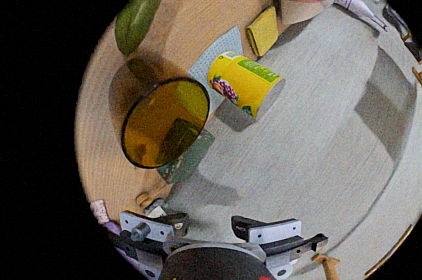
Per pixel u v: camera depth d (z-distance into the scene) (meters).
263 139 0.267
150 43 0.074
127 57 0.061
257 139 0.269
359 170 0.228
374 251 0.179
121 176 0.113
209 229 0.274
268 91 0.152
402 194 0.188
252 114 0.178
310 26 0.264
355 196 0.225
